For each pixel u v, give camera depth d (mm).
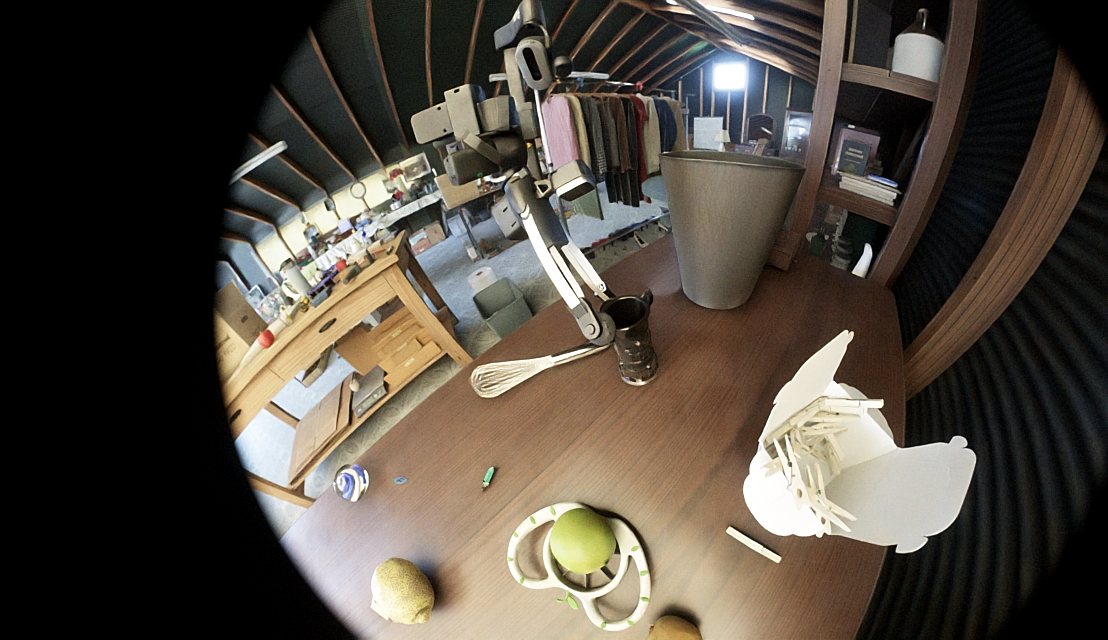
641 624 114
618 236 2207
